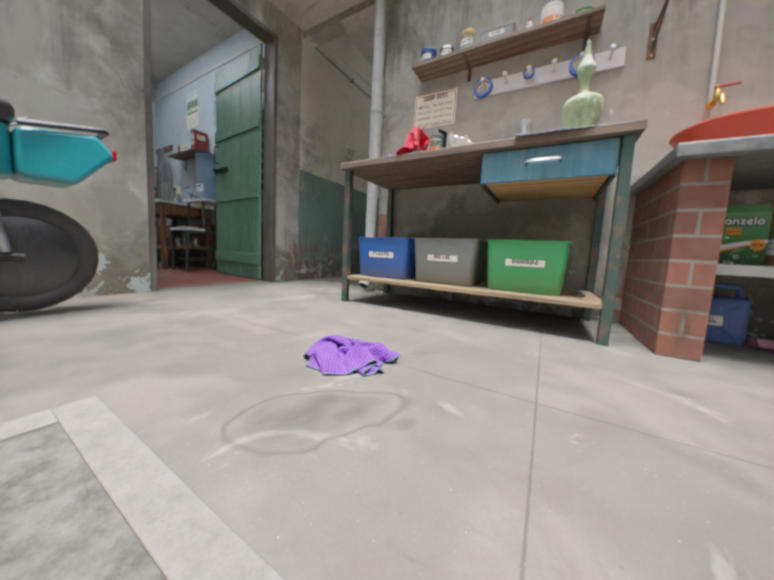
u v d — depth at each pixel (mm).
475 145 1208
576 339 1111
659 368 838
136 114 1527
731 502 364
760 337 1192
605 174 1014
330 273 3060
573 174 1061
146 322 1043
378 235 2169
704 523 332
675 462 437
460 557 285
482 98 1715
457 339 1035
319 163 2761
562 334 1176
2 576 242
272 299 1624
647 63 1320
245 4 1978
